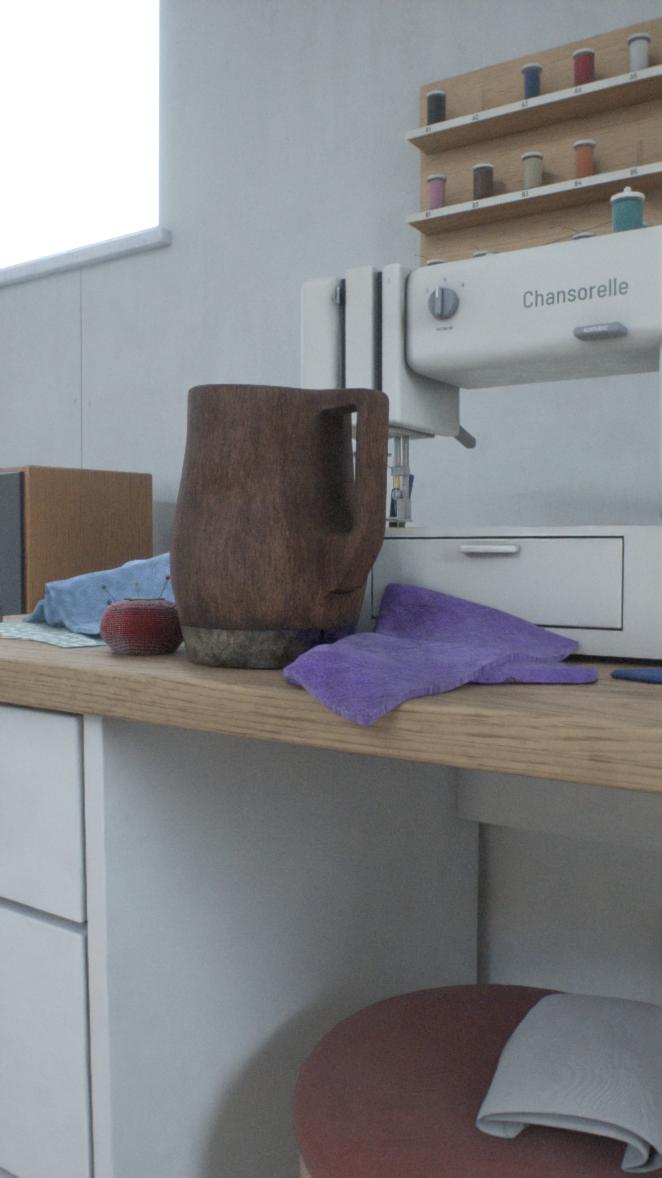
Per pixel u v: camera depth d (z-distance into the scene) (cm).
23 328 158.6
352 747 47.2
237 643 56.7
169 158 139.1
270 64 128.2
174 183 138.7
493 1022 71.2
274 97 128.1
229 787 71.0
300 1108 63.0
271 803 75.6
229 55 132.1
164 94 139.2
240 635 56.5
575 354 63.5
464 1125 58.3
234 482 56.4
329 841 82.9
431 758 44.7
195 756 67.7
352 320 71.7
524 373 69.8
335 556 56.1
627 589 58.0
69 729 61.4
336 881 84.1
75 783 61.3
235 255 132.8
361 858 87.7
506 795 101.7
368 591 68.4
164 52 138.9
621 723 39.8
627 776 39.5
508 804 101.6
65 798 61.9
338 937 84.6
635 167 95.3
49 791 62.8
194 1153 68.4
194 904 67.9
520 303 64.6
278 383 129.5
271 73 128.2
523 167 103.6
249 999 73.7
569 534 60.0
